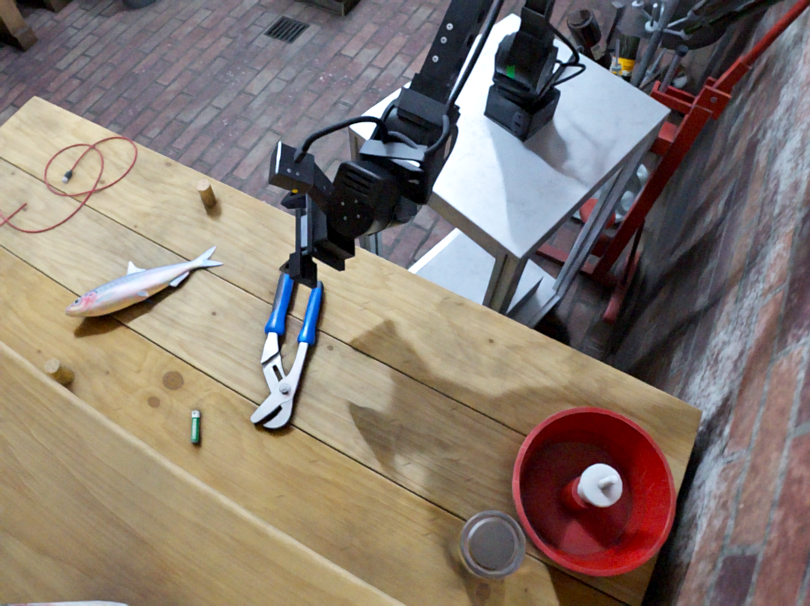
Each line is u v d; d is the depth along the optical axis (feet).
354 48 7.782
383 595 0.719
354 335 2.668
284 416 2.439
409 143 1.873
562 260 6.057
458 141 3.177
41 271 2.817
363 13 8.170
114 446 0.799
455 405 2.514
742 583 1.648
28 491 0.763
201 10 8.233
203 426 2.452
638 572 2.183
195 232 2.933
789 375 2.006
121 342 2.633
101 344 2.626
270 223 2.962
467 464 2.392
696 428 2.467
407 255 6.182
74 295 2.750
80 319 2.686
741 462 2.065
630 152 3.211
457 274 5.132
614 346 5.704
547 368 2.600
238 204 3.019
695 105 3.767
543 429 2.189
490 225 2.908
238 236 2.923
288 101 7.276
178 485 0.775
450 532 2.260
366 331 2.678
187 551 0.734
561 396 2.537
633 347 5.015
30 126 3.308
